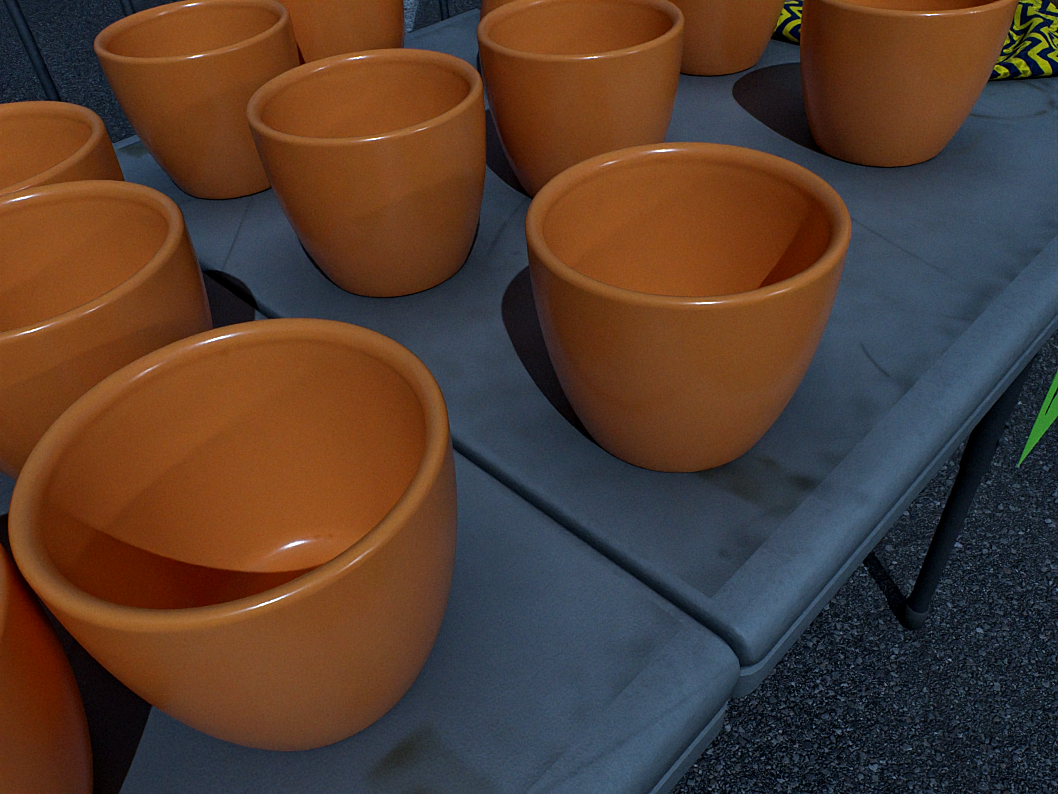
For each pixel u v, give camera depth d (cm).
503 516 34.0
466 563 32.4
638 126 47.9
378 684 24.4
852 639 111.0
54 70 300.7
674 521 33.3
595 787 25.8
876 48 47.8
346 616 21.1
